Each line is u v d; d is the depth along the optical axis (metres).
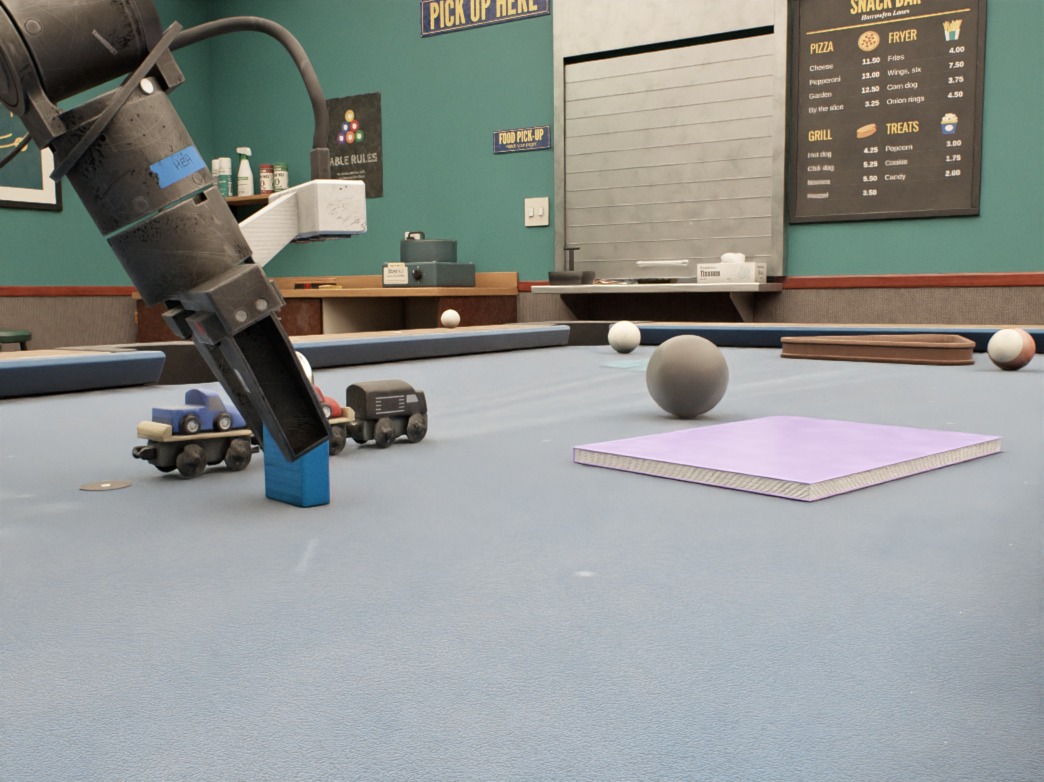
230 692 0.268
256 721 0.250
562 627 0.318
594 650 0.297
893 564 0.388
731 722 0.247
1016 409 0.889
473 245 4.581
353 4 4.831
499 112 4.442
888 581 0.366
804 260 3.775
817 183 3.715
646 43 3.976
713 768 0.223
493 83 4.445
